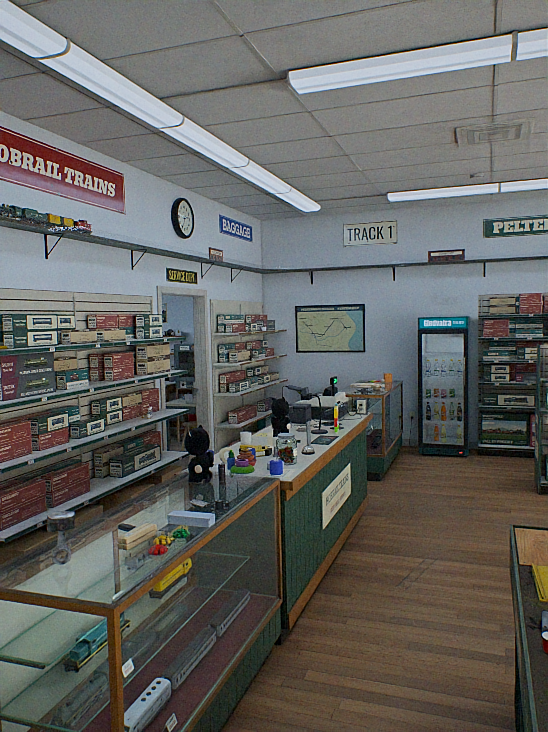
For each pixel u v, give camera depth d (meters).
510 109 4.262
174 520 2.442
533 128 4.713
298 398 8.735
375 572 4.195
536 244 7.553
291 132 4.661
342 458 4.488
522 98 4.051
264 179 5.869
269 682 2.955
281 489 3.172
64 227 4.529
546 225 7.496
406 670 3.029
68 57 3.098
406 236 8.062
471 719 2.654
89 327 4.884
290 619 3.262
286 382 8.777
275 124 4.461
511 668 3.028
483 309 7.802
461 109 4.236
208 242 7.083
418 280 8.055
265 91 3.813
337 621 3.531
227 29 2.993
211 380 7.168
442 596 3.815
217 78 3.592
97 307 5.043
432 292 8.008
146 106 3.819
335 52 3.279
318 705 2.771
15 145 4.180
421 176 6.233
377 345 8.301
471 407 7.958
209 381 7.074
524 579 2.206
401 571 4.202
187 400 7.416
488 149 5.278
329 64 3.408
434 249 7.957
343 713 2.712
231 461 3.430
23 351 3.758
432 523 5.157
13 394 3.822
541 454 6.128
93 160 5.012
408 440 8.250
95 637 2.267
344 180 6.329
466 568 4.228
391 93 3.899
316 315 8.543
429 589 3.917
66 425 4.321
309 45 3.188
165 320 9.346
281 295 8.699
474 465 7.110
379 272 8.216
